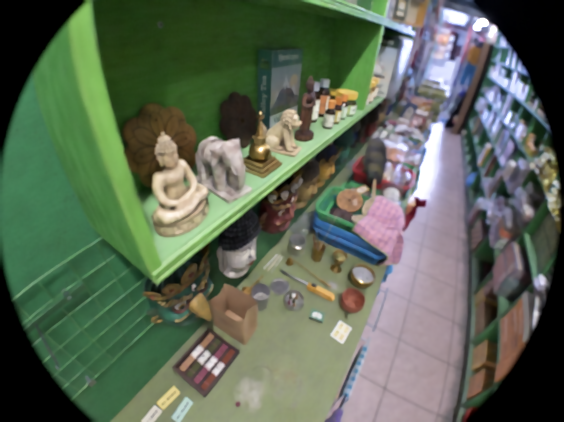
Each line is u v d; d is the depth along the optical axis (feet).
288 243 3.824
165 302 1.640
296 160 1.856
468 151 12.392
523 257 4.097
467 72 18.269
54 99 0.689
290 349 2.587
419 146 6.699
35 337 1.093
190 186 1.216
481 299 5.109
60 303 1.147
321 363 2.485
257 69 1.905
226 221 1.316
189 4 1.204
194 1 1.219
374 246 3.243
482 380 3.539
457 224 8.114
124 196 0.754
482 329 4.507
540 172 4.206
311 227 4.149
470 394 3.641
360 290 3.229
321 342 2.664
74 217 1.152
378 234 3.213
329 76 3.051
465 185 10.337
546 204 3.785
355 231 3.361
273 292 3.120
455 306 5.584
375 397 4.054
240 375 2.346
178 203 1.126
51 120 0.807
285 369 2.421
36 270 1.045
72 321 1.312
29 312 1.044
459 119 15.323
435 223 8.084
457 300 5.720
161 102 1.326
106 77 1.024
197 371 2.324
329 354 2.563
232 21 1.499
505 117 7.473
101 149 0.638
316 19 2.332
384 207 3.700
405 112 8.458
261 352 2.544
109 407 1.811
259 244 3.297
